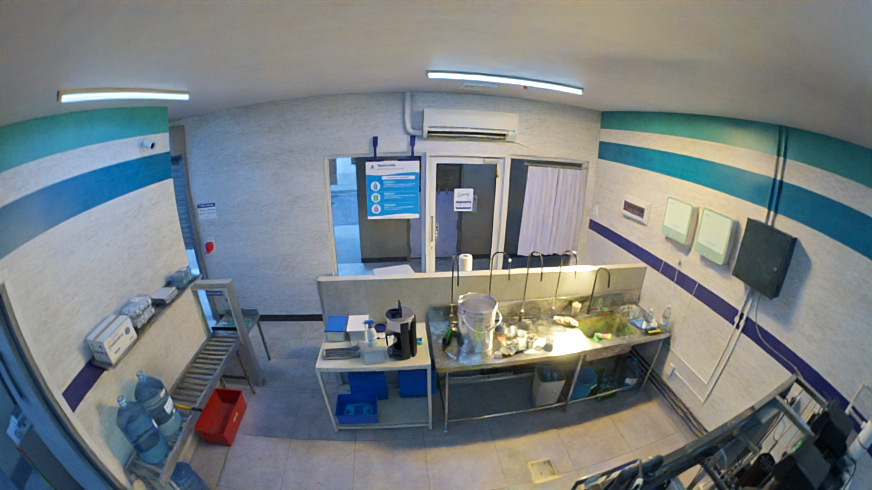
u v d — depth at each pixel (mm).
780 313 1443
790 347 1319
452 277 2575
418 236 6042
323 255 3756
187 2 457
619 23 797
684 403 2333
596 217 3984
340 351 2336
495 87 2579
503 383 3185
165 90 1252
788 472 446
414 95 3222
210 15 596
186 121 2757
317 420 2567
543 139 3637
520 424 2669
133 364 1411
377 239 5829
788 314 1369
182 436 1434
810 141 1065
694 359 2309
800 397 1144
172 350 1932
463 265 3017
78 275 961
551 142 3666
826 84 440
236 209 3327
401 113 3279
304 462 2122
